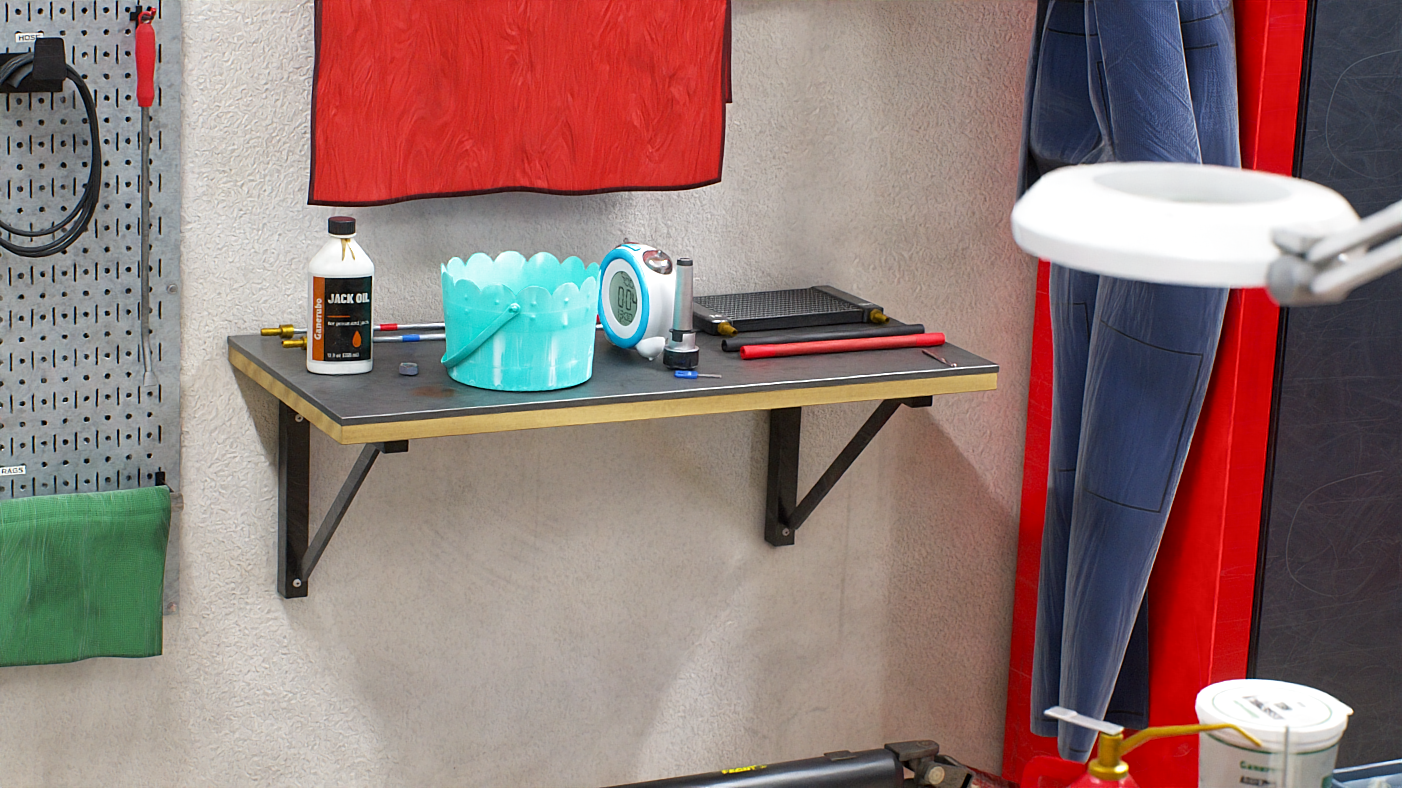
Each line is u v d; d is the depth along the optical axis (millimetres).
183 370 3697
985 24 4081
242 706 3837
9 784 3724
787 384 3606
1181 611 3947
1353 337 3878
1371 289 3873
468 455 3893
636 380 3581
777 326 3860
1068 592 3955
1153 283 3770
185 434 3718
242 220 3685
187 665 3791
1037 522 4240
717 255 3984
